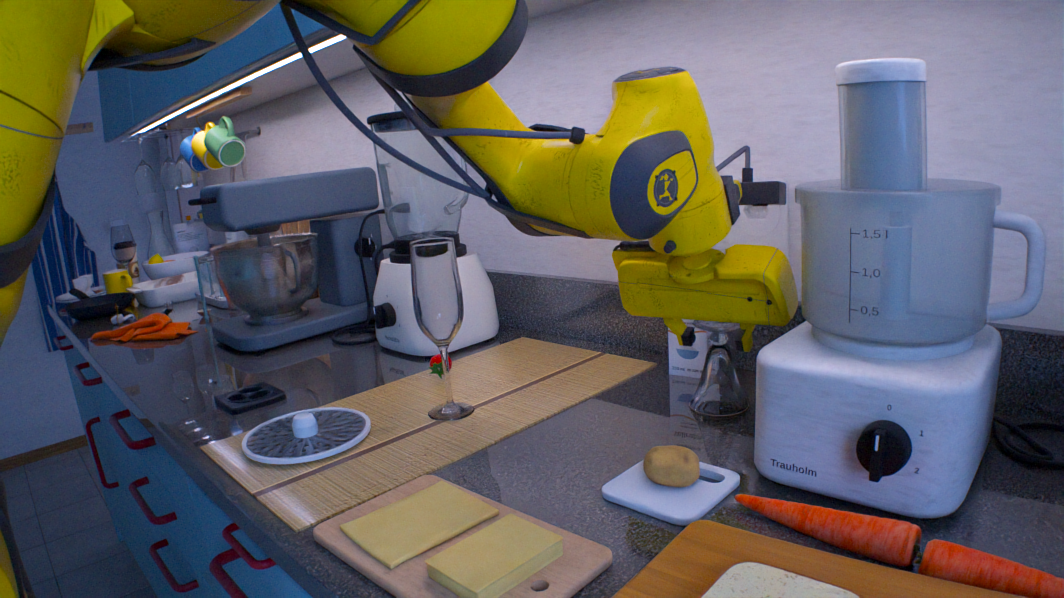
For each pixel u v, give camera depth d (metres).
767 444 0.569
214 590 0.941
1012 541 0.436
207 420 0.850
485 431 0.758
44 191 0.251
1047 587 0.355
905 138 0.487
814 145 0.772
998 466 0.549
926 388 0.459
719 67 0.837
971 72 0.620
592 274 1.076
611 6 0.931
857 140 0.512
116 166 3.066
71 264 2.886
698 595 0.419
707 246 0.643
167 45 0.308
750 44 0.798
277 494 0.633
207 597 1.012
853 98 0.507
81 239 2.931
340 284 1.327
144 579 1.935
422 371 1.001
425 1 0.373
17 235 0.232
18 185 0.226
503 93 1.126
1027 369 0.625
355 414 0.817
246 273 1.160
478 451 0.713
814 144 0.772
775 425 0.558
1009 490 0.505
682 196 0.568
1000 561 0.381
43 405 2.898
